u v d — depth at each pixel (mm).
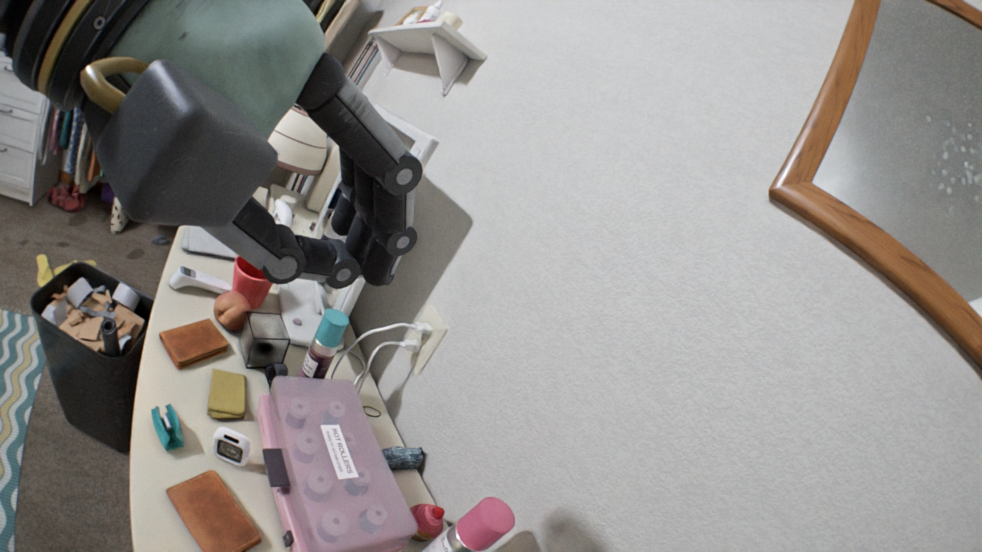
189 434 370
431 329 669
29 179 691
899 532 148
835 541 199
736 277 350
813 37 287
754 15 348
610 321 447
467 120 750
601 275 469
